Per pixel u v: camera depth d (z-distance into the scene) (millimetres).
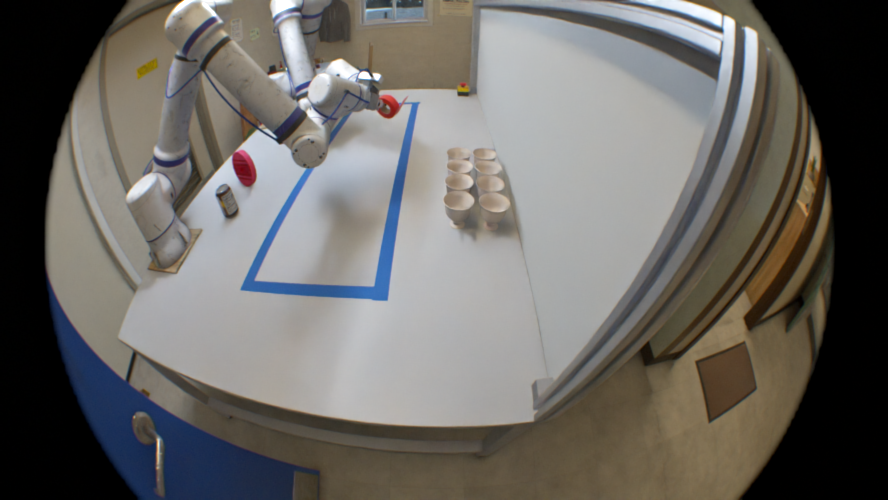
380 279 740
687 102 183
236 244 815
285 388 524
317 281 729
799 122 239
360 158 1160
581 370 344
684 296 210
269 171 1119
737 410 899
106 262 945
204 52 430
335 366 573
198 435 369
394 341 623
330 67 1030
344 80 764
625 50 264
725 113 112
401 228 871
